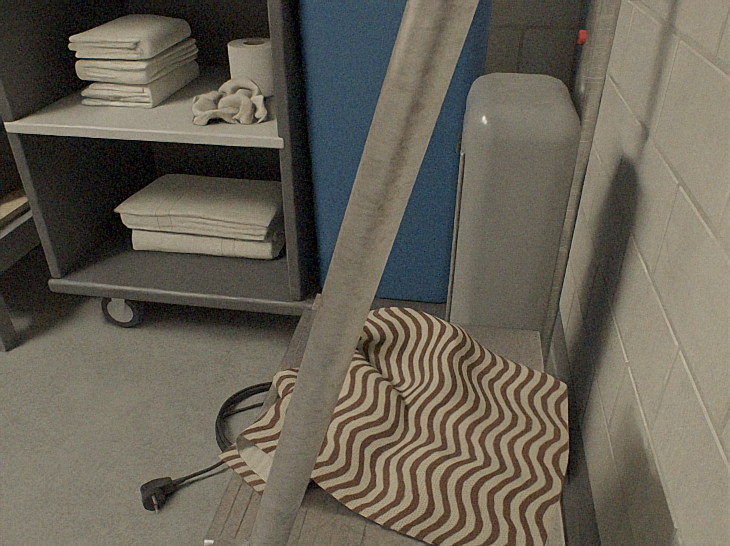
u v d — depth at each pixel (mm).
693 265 607
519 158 708
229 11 1445
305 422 323
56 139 1273
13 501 1033
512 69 1468
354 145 1096
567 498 1039
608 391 880
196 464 1100
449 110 1035
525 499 456
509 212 745
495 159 714
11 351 1369
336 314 284
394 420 513
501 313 822
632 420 758
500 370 567
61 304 1524
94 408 1219
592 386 977
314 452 341
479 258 784
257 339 1406
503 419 526
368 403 515
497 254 777
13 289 1581
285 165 1106
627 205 865
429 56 218
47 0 1211
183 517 1007
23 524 996
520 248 768
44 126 1141
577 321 1134
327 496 464
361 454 485
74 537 976
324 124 1084
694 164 628
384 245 265
